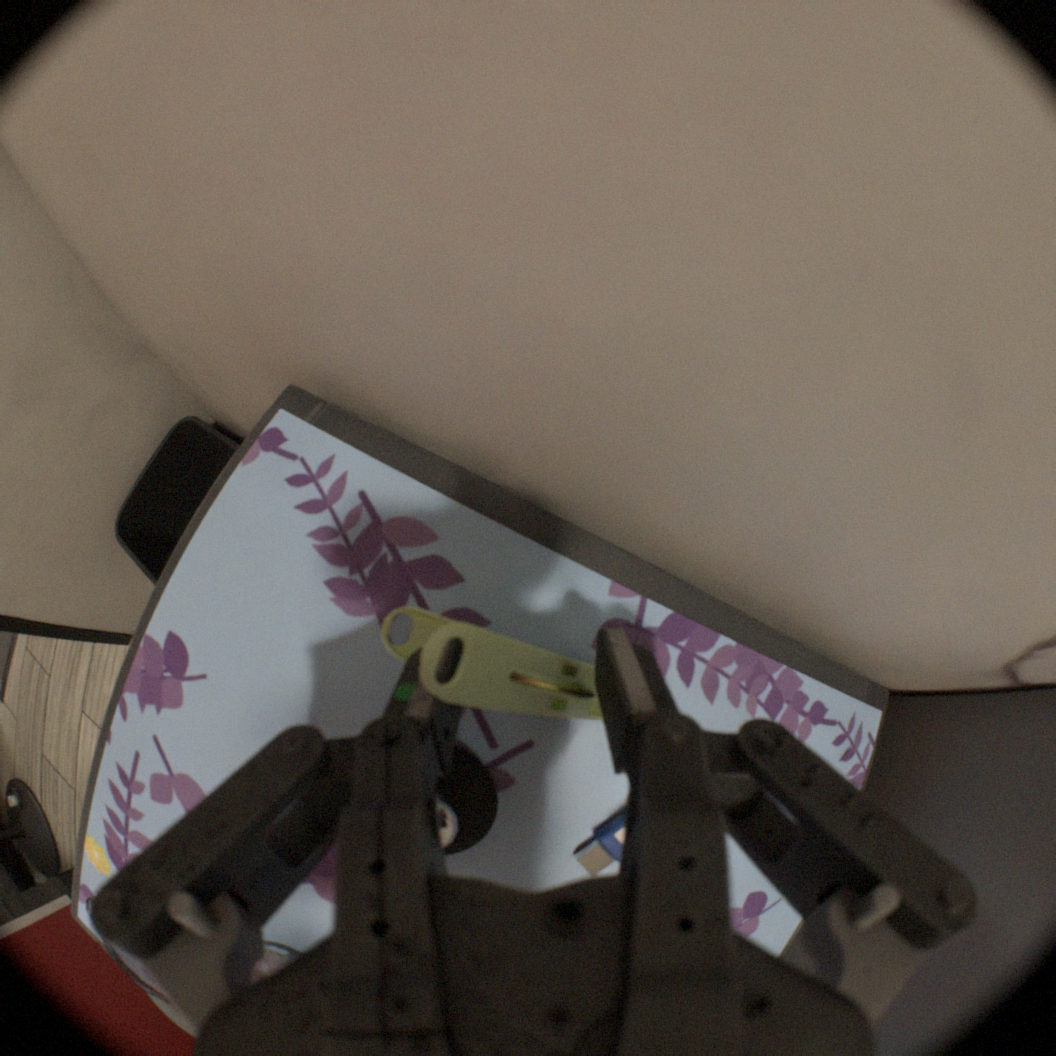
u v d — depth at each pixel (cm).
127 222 9.2
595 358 8.9
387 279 9.2
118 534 33.3
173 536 45.5
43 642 44.5
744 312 5.9
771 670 14.6
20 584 19.7
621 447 11.7
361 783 5.1
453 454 18.1
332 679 12.2
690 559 16.2
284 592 13.0
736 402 7.9
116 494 34.1
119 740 9.1
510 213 6.2
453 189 6.0
